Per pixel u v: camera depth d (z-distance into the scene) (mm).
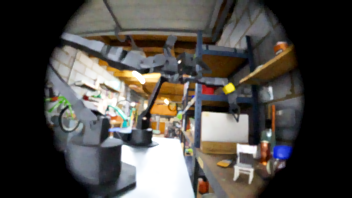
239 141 631
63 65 1856
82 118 212
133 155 425
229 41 1334
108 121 289
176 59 345
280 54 417
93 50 269
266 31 686
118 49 288
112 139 294
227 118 660
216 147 615
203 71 325
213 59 997
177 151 543
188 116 2953
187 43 2074
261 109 737
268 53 681
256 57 815
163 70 326
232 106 556
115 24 1238
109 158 218
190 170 1123
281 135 541
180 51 2393
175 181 260
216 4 933
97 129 223
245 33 968
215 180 312
